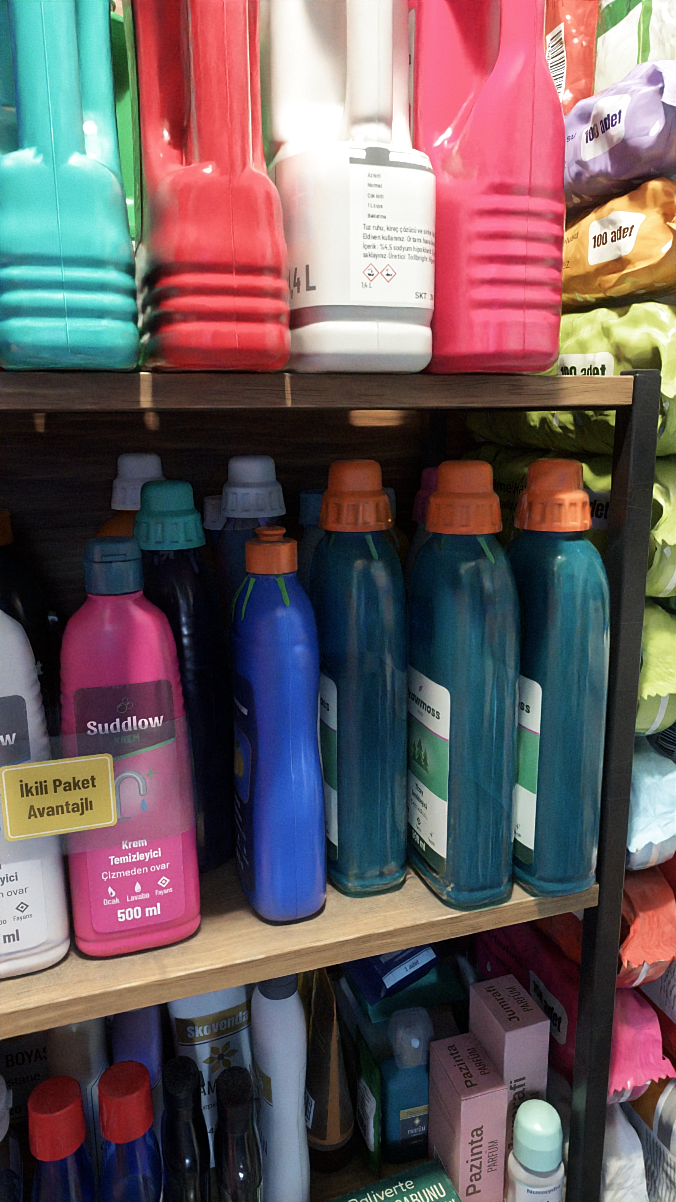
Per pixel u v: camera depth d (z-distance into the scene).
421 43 0.433
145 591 0.562
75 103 0.345
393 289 0.405
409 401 0.459
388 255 0.401
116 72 0.569
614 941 0.593
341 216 0.391
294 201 0.401
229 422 0.775
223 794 0.588
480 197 0.407
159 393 0.416
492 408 0.639
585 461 0.628
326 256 0.395
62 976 0.487
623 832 0.574
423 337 0.418
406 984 0.765
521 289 0.419
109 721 0.469
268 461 0.613
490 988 0.692
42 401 0.400
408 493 0.848
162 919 0.504
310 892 0.532
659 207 0.524
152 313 0.395
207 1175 0.589
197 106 0.361
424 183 0.401
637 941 0.629
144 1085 0.546
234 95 0.358
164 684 0.478
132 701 0.471
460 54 0.433
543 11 0.394
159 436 0.757
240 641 0.513
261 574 0.514
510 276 0.414
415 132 0.446
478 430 0.772
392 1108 0.697
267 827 0.517
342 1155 0.707
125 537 0.476
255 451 0.788
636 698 0.553
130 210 0.588
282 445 0.795
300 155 0.397
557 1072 0.727
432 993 0.793
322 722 0.561
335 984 0.887
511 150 0.401
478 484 0.514
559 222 0.421
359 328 0.405
